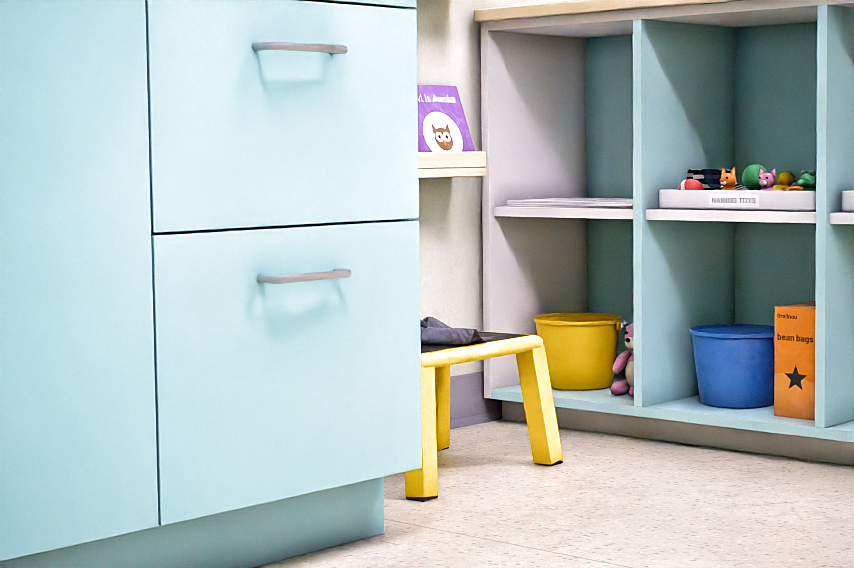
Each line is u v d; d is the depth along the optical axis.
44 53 1.752
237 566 2.087
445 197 3.111
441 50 3.085
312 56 2.042
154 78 1.862
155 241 1.873
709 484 2.594
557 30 3.148
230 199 1.953
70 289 1.790
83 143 1.794
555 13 2.997
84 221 1.799
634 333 2.949
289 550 2.153
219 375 1.952
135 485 1.867
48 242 1.766
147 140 1.858
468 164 3.027
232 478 1.975
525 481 2.635
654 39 2.928
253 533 2.104
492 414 3.234
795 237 3.068
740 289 3.156
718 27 3.080
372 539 2.252
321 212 2.065
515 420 3.223
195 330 1.922
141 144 1.852
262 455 2.009
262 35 1.979
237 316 1.969
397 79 2.157
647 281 2.945
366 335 2.135
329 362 2.087
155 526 1.891
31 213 1.748
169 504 1.905
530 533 2.276
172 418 1.902
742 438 2.875
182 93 1.892
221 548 2.065
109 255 1.826
